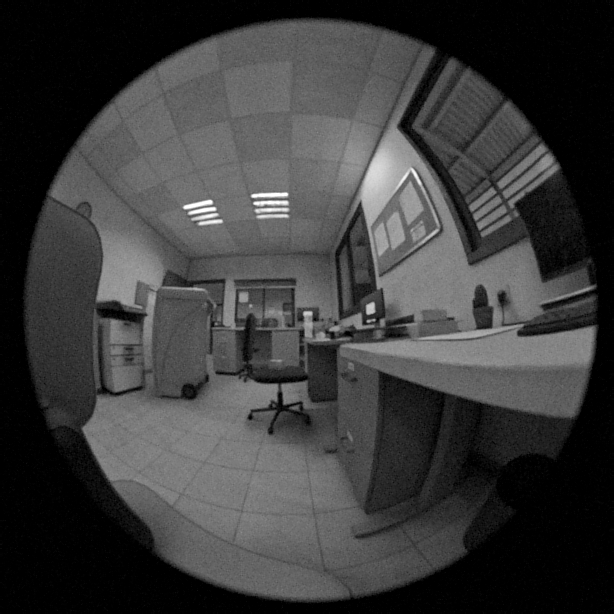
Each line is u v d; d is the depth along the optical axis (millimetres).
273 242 3412
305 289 3868
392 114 777
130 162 714
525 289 294
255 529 251
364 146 1273
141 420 752
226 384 2317
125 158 607
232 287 3712
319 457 793
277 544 191
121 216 1266
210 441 837
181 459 555
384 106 721
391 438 394
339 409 802
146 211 1666
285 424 1239
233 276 3753
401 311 1282
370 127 1012
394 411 408
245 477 569
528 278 273
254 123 957
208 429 988
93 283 131
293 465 716
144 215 1727
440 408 421
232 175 1605
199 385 2073
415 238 1014
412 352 164
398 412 409
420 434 401
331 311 3847
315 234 3185
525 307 298
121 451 323
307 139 1229
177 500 259
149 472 327
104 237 1036
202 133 891
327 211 2498
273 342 3050
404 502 336
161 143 757
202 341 2129
